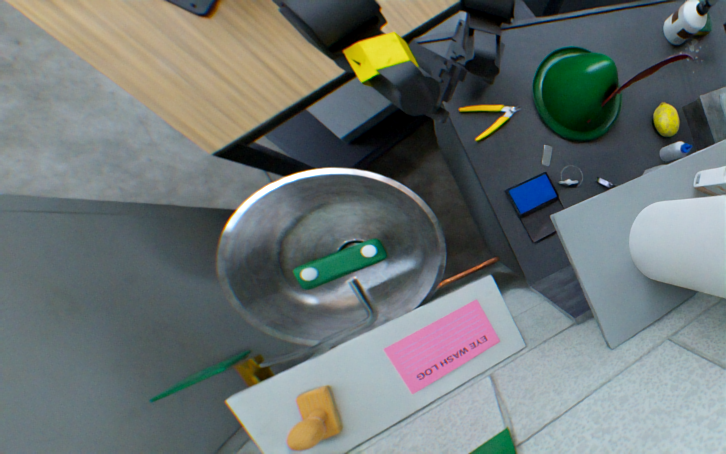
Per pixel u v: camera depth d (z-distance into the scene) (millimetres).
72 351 514
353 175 660
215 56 633
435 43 810
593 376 437
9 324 462
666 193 517
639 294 496
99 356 544
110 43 577
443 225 1599
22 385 446
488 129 853
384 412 497
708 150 555
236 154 683
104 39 575
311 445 406
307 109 1190
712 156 558
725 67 1222
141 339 621
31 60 1082
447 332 532
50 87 1098
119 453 508
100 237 640
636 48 1057
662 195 514
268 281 641
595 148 994
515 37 893
